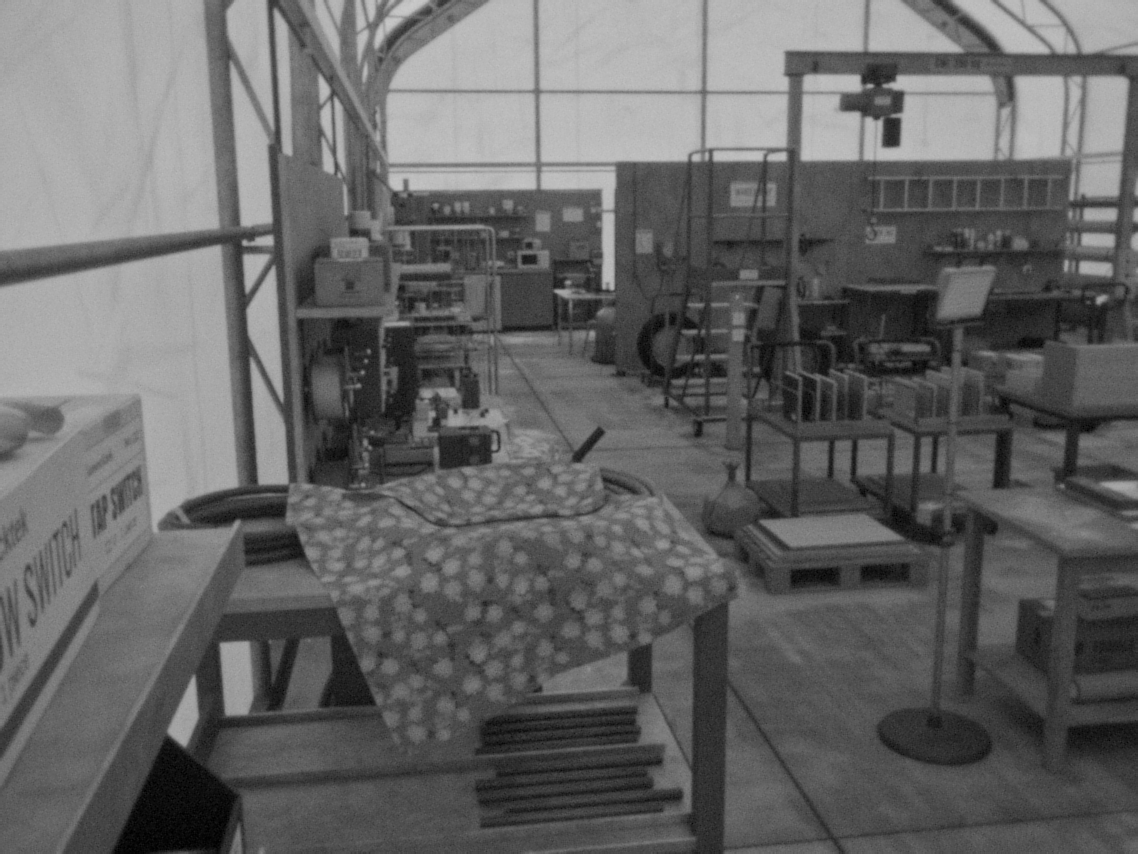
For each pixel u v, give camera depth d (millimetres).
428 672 1048
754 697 4091
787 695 4105
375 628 1032
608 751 1304
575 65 16403
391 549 1084
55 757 329
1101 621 3805
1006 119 17474
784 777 3518
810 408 5983
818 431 5756
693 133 16850
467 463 3528
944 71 8854
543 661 1072
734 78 16777
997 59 8897
